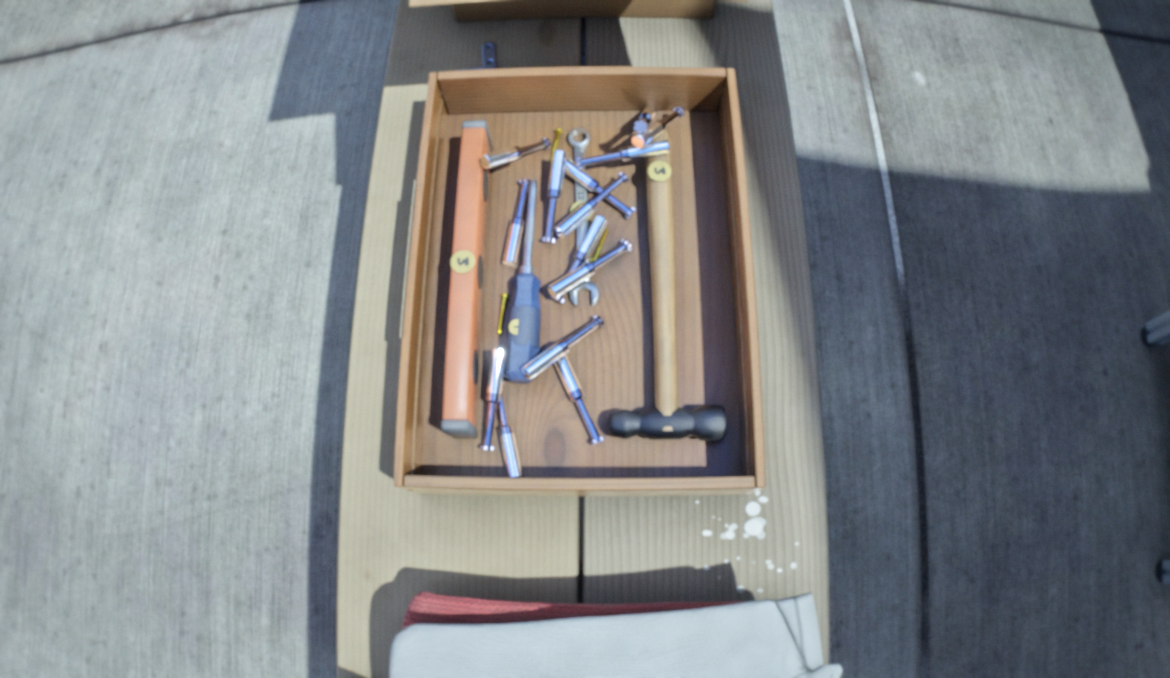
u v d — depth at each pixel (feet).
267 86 4.245
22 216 4.074
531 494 2.033
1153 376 3.574
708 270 2.268
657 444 2.121
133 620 3.328
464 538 2.093
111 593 3.369
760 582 2.036
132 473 3.565
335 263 3.878
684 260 2.279
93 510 3.504
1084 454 3.467
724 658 1.671
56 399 3.694
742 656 1.672
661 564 2.060
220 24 4.435
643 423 2.057
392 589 2.053
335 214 3.963
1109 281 3.750
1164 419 3.497
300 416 3.643
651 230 2.223
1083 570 3.285
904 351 3.665
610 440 2.128
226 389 3.692
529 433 2.139
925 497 3.457
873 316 3.723
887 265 3.802
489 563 2.071
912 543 3.385
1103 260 3.789
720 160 2.376
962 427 3.541
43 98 4.367
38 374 3.743
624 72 2.233
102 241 3.982
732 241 2.230
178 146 4.150
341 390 3.678
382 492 2.135
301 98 4.203
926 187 3.933
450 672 1.659
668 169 2.250
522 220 2.293
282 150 4.099
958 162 3.980
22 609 3.327
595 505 2.113
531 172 2.378
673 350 2.117
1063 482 3.430
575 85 2.294
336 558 3.436
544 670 1.667
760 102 2.483
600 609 1.806
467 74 2.246
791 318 2.258
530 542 2.087
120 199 4.062
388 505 2.124
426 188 2.170
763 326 2.252
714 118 2.423
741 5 2.614
